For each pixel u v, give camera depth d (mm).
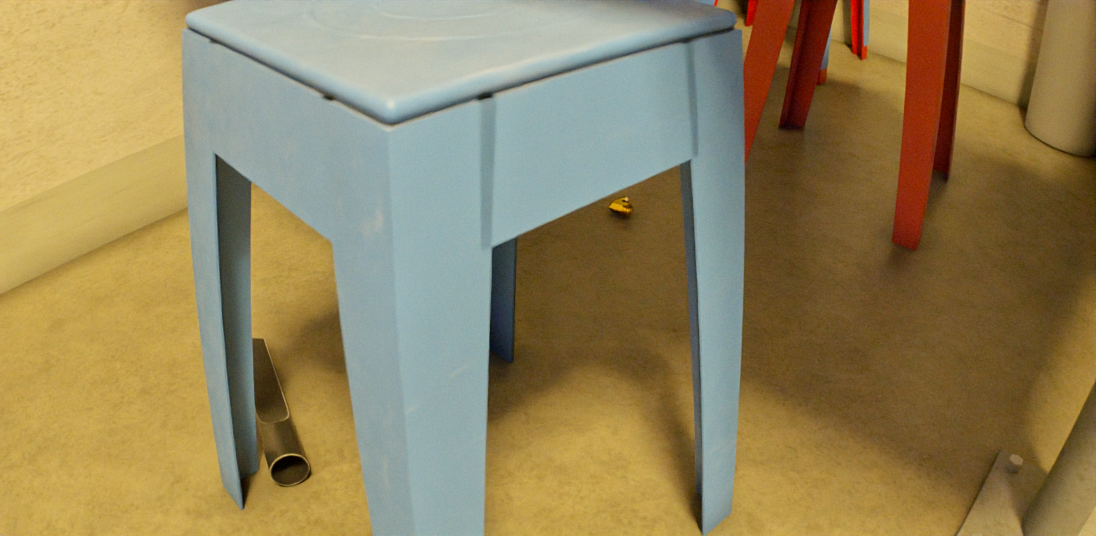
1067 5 1374
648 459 790
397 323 381
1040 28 1616
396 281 372
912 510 722
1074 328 970
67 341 915
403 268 372
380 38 415
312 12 466
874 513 722
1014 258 1123
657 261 1090
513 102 383
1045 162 1453
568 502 743
